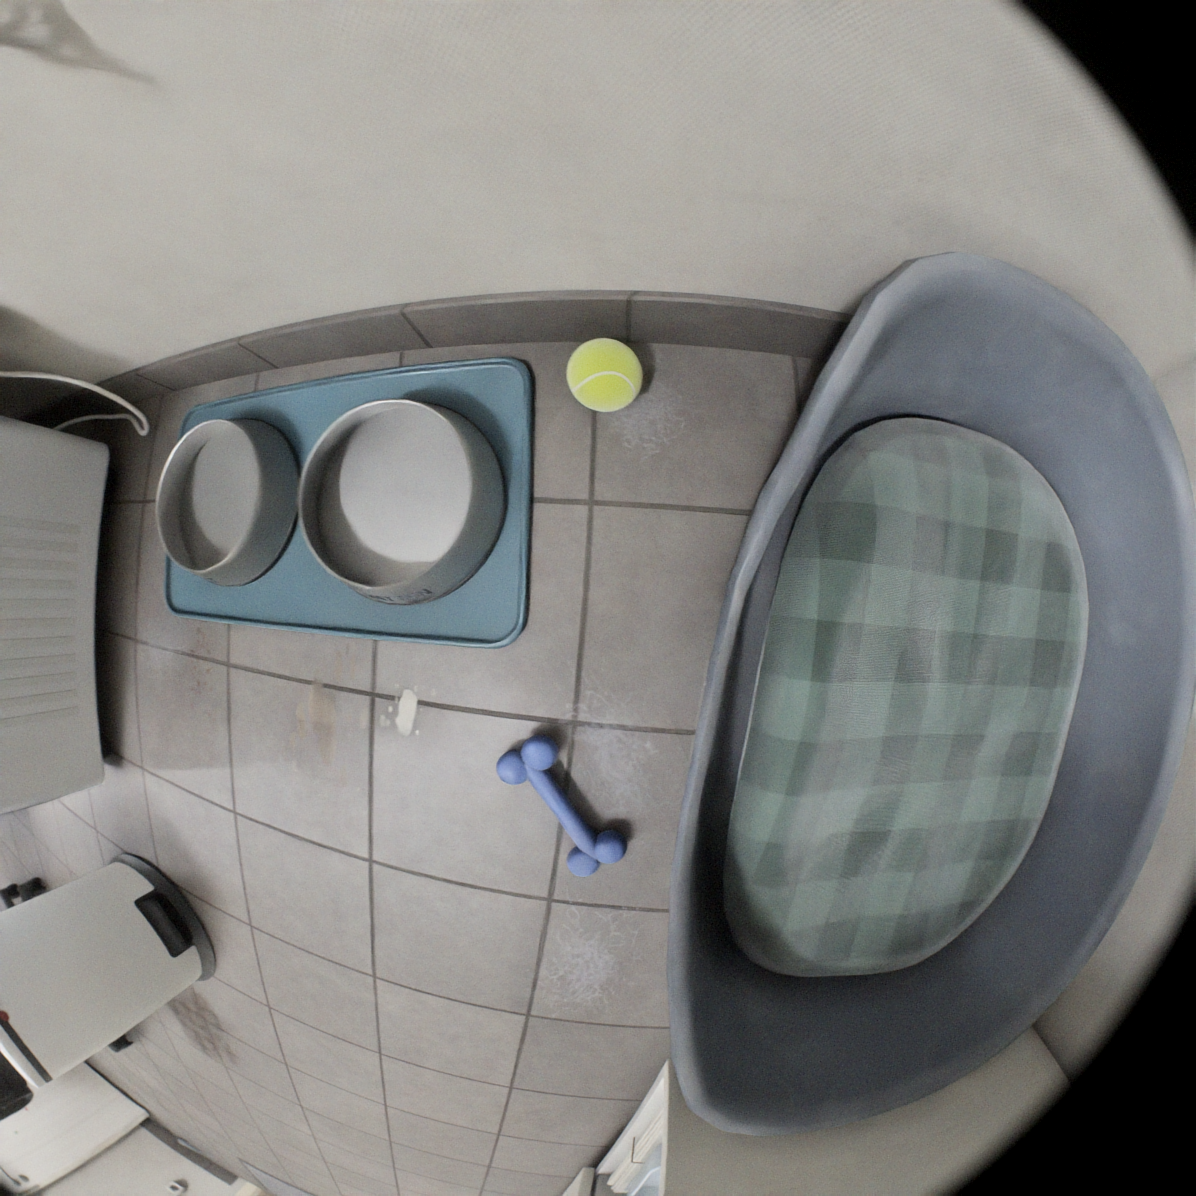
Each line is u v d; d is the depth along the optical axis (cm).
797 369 37.8
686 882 27.7
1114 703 16.0
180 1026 58.3
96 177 17.2
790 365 38.0
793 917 28.2
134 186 19.5
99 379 51.5
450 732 45.1
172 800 55.2
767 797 30.2
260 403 52.3
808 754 28.5
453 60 14.1
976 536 26.3
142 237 25.3
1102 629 19.5
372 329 43.2
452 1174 41.5
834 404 19.5
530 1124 39.5
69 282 28.1
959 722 26.9
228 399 52.9
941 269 14.9
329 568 42.8
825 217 20.1
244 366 51.1
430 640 44.8
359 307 40.2
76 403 57.5
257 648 51.3
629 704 41.1
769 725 31.3
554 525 43.4
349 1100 47.3
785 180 18.3
